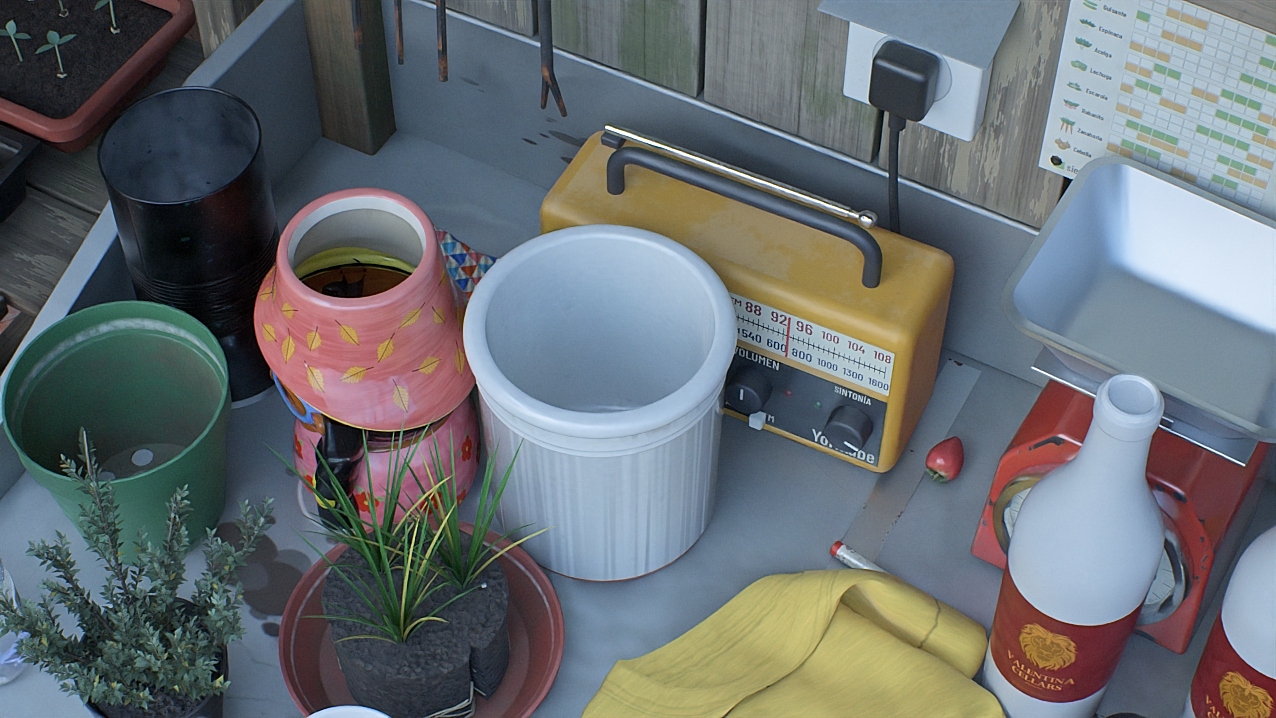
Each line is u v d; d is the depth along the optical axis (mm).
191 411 1297
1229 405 1111
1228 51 1080
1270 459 1223
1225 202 1134
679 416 1136
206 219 1209
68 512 1223
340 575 1129
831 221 1198
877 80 1166
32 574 1264
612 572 1248
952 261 1241
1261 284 1136
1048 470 1157
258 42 1372
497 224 1450
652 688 1200
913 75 1151
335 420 1209
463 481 1284
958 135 1200
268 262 1278
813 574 1223
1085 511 1040
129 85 1487
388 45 1441
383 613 1169
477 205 1461
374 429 1184
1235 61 1082
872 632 1209
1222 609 1087
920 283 1223
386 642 1156
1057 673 1129
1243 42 1070
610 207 1261
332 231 1228
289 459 1321
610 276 1239
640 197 1266
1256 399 1112
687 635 1223
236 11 1479
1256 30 1060
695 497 1230
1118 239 1167
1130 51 1116
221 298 1264
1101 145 1177
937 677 1187
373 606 1144
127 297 1348
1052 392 1195
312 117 1480
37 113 1456
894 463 1299
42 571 1266
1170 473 1124
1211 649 1108
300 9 1404
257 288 1279
